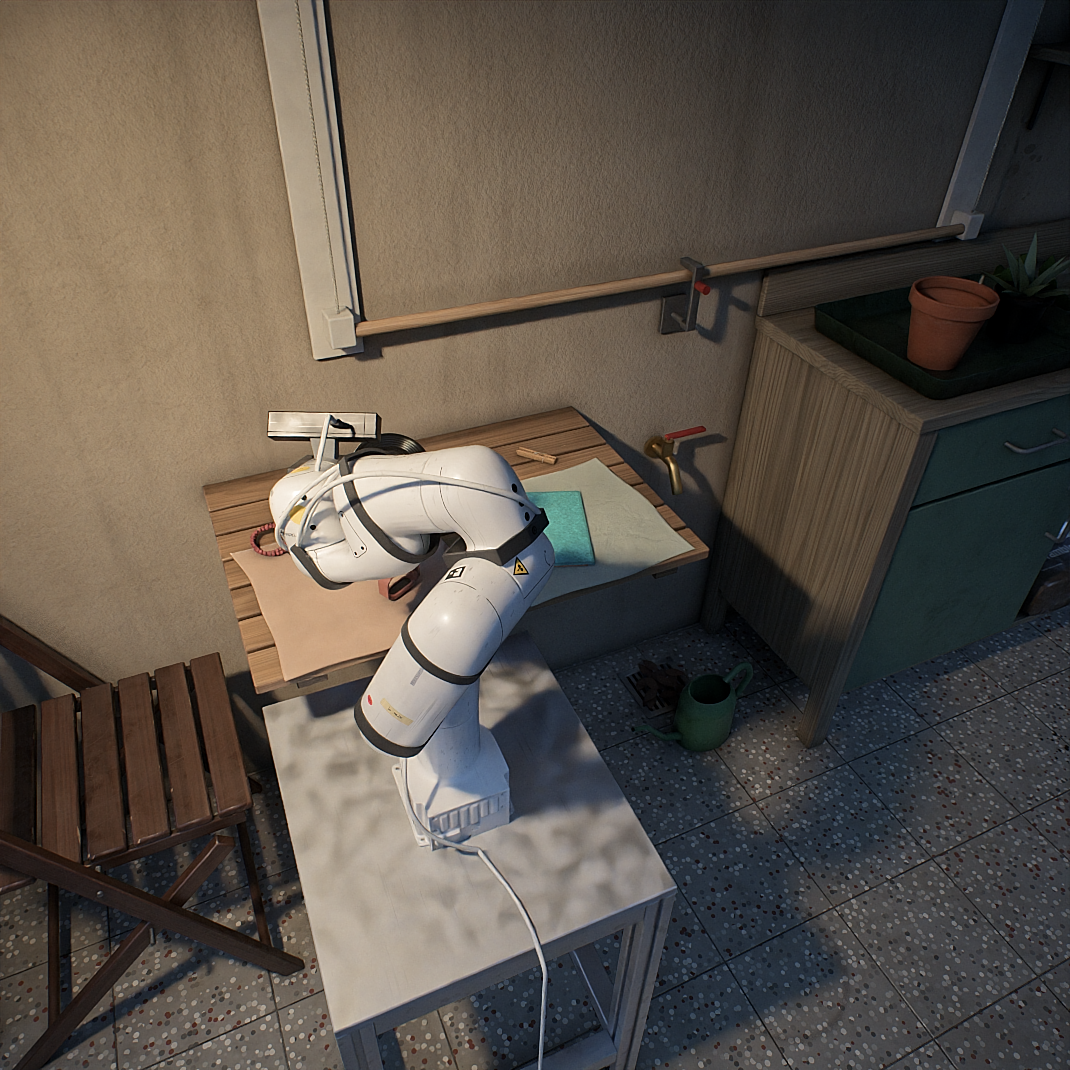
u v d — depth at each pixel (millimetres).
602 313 1521
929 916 1603
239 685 1665
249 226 1184
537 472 1433
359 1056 950
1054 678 2087
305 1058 1391
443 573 1224
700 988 1490
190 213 1144
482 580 744
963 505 1580
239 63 1069
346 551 871
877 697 2025
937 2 1447
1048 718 1987
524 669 1281
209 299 1218
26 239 1081
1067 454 1633
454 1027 1431
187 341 1239
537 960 980
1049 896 1640
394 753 854
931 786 1831
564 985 1489
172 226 1143
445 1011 1451
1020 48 1563
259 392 1331
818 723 1843
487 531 765
